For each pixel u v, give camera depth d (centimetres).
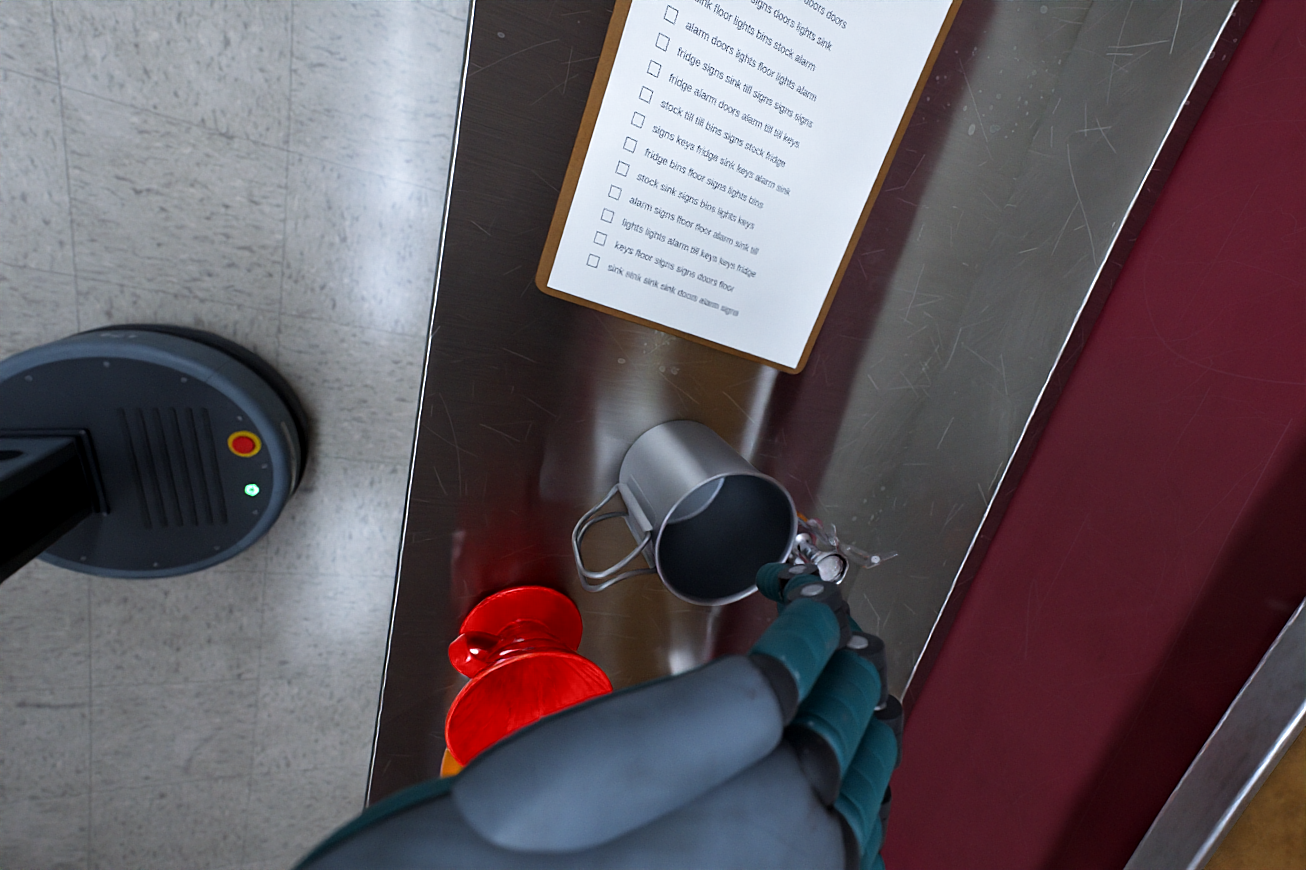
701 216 40.1
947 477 49.3
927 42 40.6
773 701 11.2
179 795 144.8
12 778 131.6
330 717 149.7
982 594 47.5
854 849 12.3
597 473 45.2
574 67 35.1
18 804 134.0
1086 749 39.2
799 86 39.0
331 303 116.5
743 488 45.7
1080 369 42.6
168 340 97.1
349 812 162.1
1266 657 30.4
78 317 105.8
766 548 41.3
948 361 50.8
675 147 38.0
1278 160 34.5
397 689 46.7
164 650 131.2
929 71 41.5
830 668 14.8
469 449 41.5
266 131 104.1
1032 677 43.0
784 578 16.8
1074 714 40.1
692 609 53.1
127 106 98.0
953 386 50.0
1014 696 44.0
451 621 46.0
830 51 38.8
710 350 44.4
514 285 38.5
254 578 131.3
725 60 37.1
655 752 10.1
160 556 103.3
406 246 116.9
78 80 95.4
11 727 127.6
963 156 45.0
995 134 45.2
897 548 53.4
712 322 43.2
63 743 132.0
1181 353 37.2
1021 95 44.7
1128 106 40.0
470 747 40.3
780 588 17.3
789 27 37.5
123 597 124.7
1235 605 33.4
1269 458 32.9
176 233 105.4
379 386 124.8
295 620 137.7
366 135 108.5
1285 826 29.9
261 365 109.1
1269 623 32.1
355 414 125.3
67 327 105.8
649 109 36.7
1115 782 37.6
